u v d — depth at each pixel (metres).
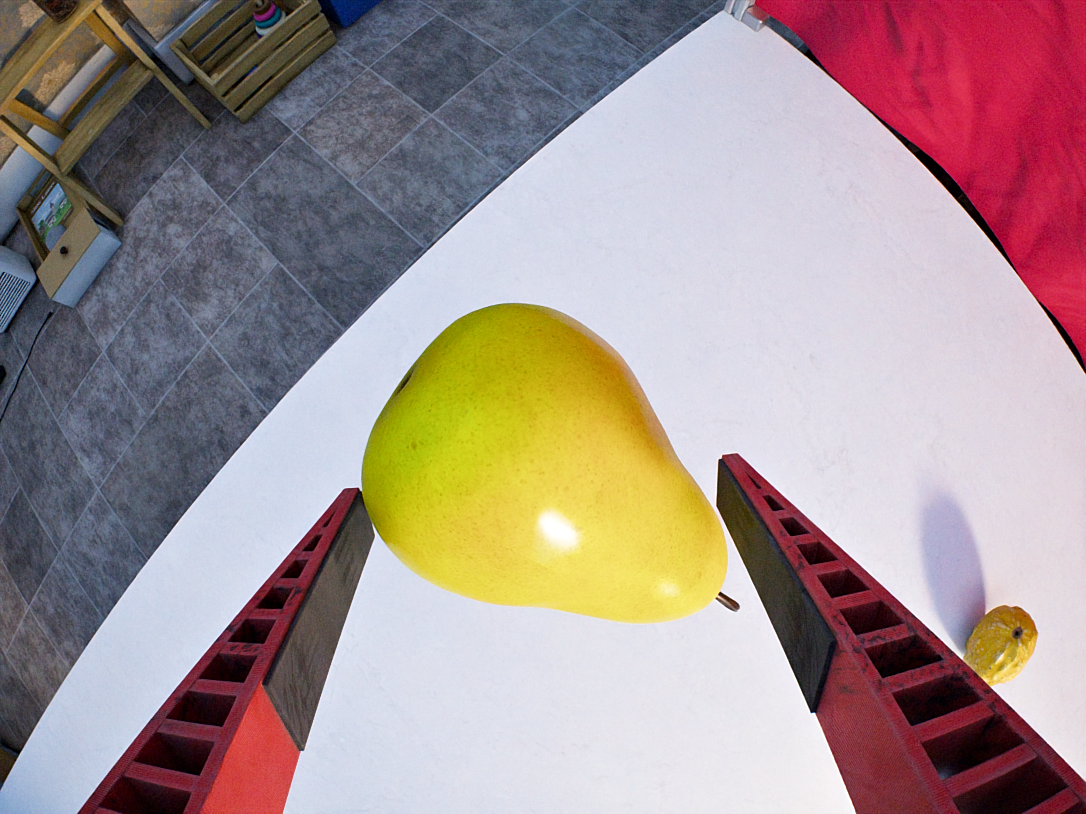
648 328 0.443
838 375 0.440
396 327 0.444
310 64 1.359
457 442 0.103
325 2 1.276
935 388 0.439
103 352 1.282
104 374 1.276
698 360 0.441
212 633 0.419
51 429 1.261
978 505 0.428
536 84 1.347
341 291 1.293
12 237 1.324
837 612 0.078
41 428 1.262
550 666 0.418
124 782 0.054
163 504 1.243
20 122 1.110
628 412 0.115
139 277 1.302
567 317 0.124
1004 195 0.412
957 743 0.055
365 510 0.133
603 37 1.363
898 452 0.433
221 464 1.253
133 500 1.244
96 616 1.211
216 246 1.307
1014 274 0.450
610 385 0.114
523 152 1.326
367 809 0.404
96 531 1.235
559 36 1.364
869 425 0.436
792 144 0.460
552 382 0.107
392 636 0.420
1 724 1.161
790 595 0.090
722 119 0.462
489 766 0.409
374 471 0.113
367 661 0.418
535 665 0.418
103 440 1.259
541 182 0.455
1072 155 0.313
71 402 1.269
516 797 0.406
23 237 1.323
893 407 0.437
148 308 1.293
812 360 0.441
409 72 1.353
